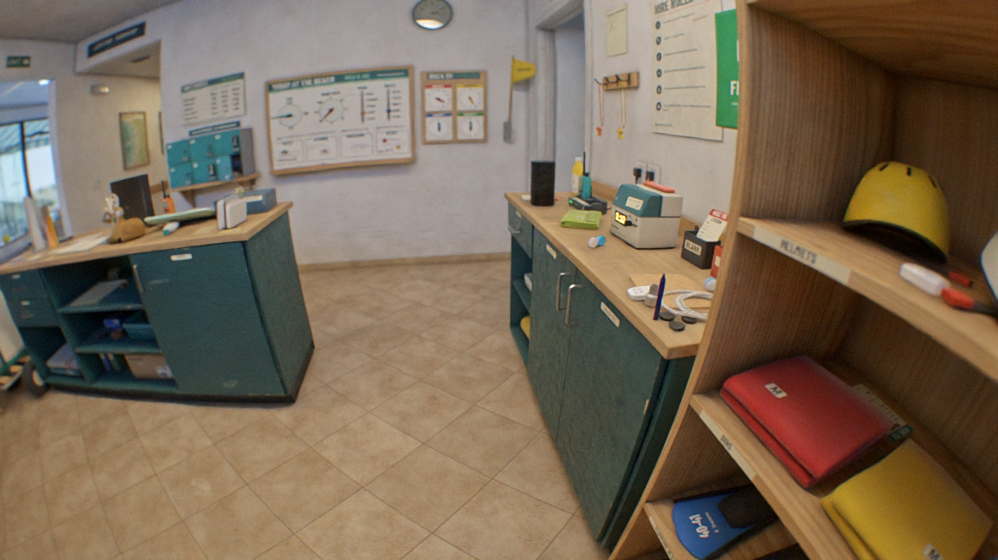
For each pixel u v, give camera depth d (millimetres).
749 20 363
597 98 1826
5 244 2692
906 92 395
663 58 1203
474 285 3109
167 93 2504
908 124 417
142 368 1624
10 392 1354
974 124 269
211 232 1373
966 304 193
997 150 236
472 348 2274
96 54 2095
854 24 282
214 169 2677
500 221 3488
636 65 1403
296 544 1041
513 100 3058
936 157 374
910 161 436
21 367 1325
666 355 658
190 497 1133
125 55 2298
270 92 2704
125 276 1752
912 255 338
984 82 201
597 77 1779
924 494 247
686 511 695
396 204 3298
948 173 355
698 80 1050
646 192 1100
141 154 3612
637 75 1401
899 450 335
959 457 306
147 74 3268
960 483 261
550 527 1168
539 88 2769
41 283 1213
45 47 1548
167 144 2500
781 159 453
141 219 1528
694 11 953
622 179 1709
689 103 1128
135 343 1550
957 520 181
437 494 1316
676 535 649
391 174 3186
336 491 1295
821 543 292
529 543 1108
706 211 1157
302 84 2728
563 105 2805
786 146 445
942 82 305
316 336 2377
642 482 842
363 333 2424
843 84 410
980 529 143
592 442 1048
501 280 3198
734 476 775
